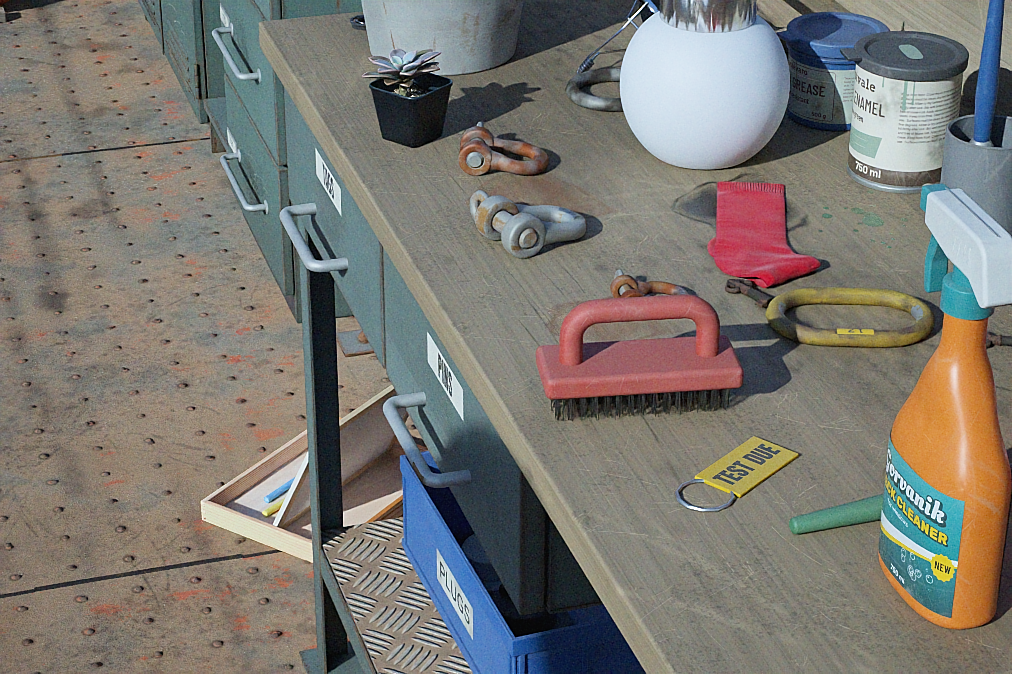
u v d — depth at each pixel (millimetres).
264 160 3617
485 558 2585
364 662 2505
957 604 1385
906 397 1670
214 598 2935
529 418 1639
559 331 1764
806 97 2136
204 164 4237
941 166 2009
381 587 2605
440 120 2112
